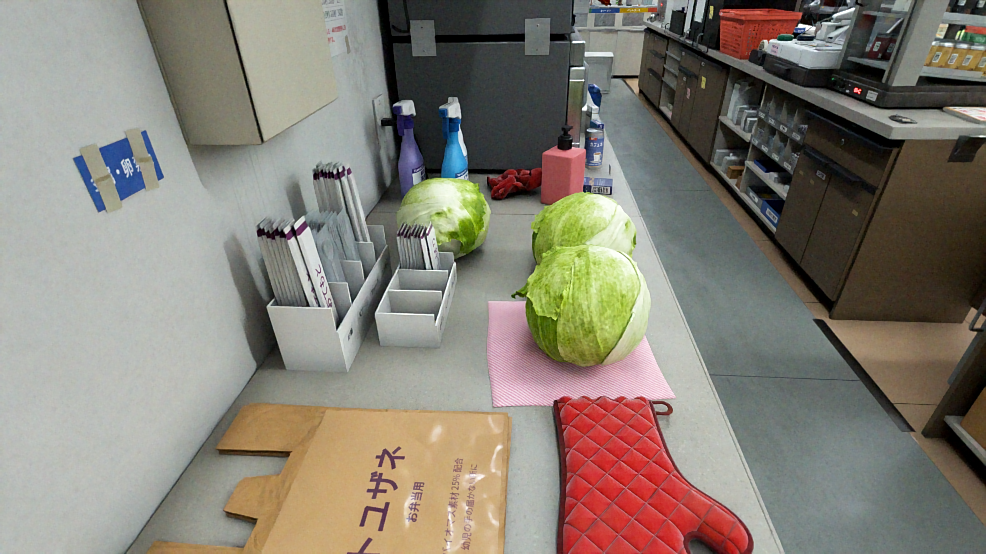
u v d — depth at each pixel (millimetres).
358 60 1075
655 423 582
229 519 506
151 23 487
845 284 1964
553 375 678
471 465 544
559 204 826
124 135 468
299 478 534
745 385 1735
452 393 654
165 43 496
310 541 473
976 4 1710
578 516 473
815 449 1498
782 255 2526
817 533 1274
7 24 363
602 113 5194
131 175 476
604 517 472
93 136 435
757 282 2310
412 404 639
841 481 1403
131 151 475
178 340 547
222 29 485
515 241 1027
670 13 4557
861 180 1847
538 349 726
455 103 1089
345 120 1010
